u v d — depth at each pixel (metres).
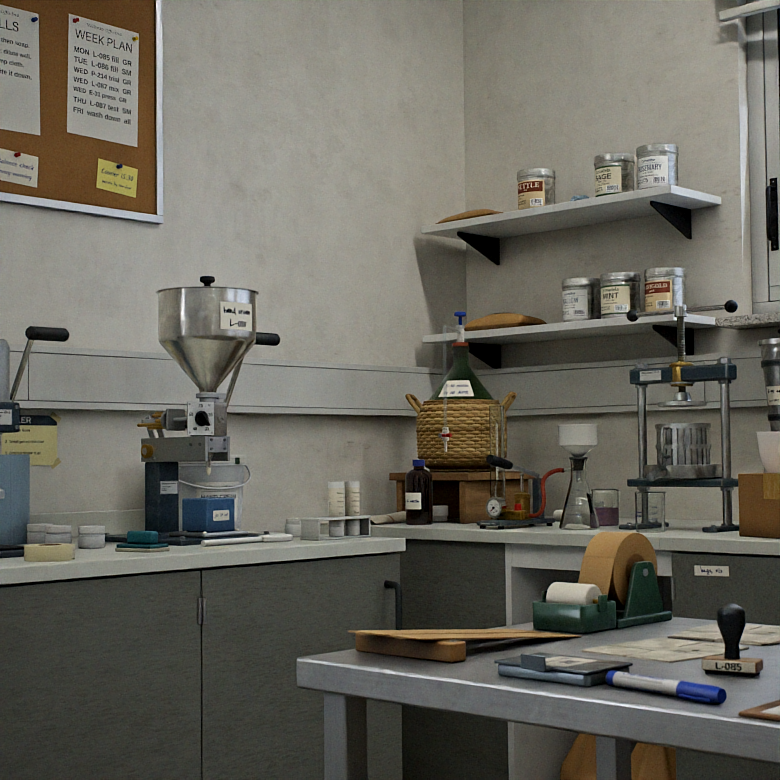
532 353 4.306
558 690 1.321
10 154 3.293
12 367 3.237
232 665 2.788
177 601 2.695
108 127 3.498
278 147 3.930
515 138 4.375
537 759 3.471
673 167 3.788
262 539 3.044
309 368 3.921
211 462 3.382
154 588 2.657
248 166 3.846
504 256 4.394
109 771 2.567
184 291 3.032
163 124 3.640
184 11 3.706
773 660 1.499
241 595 2.812
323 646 2.970
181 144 3.680
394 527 3.664
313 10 4.052
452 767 3.541
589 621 1.736
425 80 4.396
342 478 4.061
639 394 3.485
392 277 4.250
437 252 4.405
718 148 3.870
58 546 2.542
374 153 4.214
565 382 4.159
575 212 3.952
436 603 3.593
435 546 3.601
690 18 3.944
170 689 2.675
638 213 3.980
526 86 4.350
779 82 3.806
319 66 4.060
